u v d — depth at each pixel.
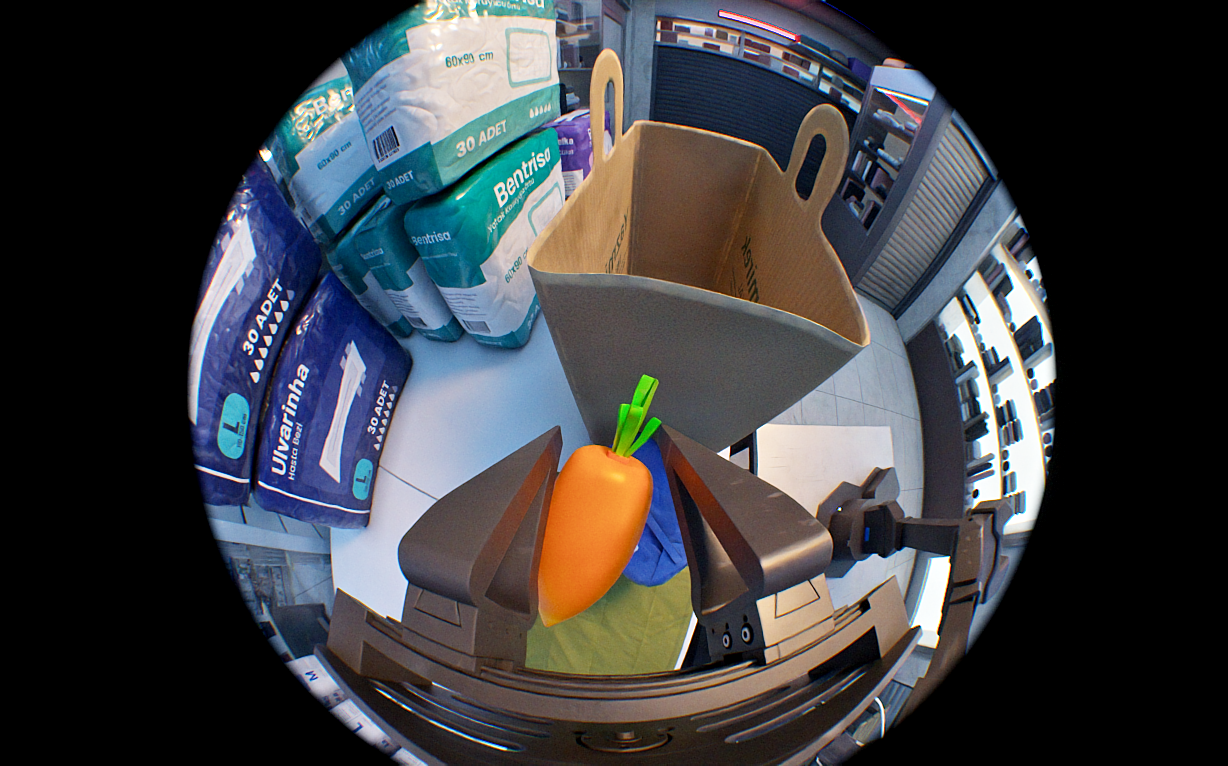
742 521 0.052
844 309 0.112
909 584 0.699
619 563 0.092
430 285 0.314
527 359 0.423
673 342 0.128
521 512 0.066
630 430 0.101
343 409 0.241
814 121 0.085
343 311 0.216
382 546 0.282
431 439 0.367
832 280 0.121
